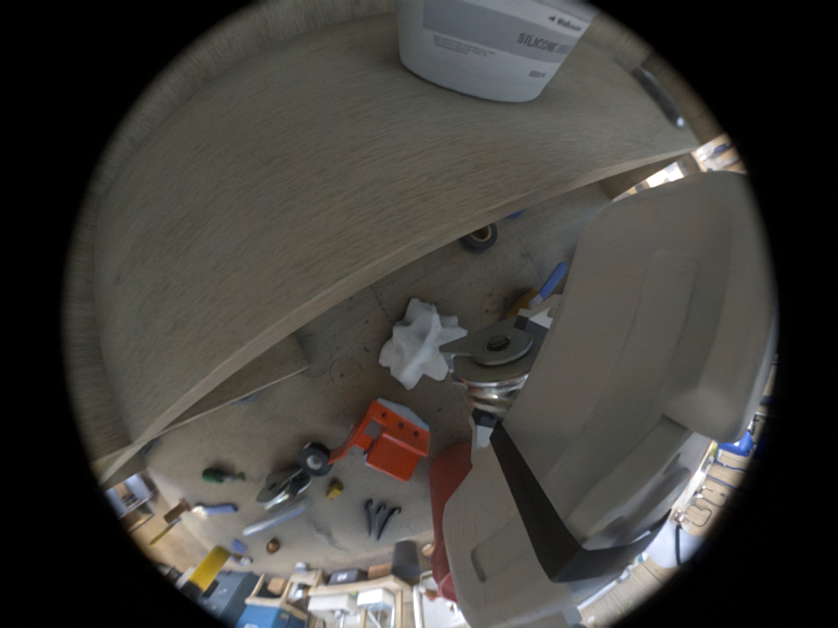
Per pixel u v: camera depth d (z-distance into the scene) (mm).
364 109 54
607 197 358
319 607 675
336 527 293
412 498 307
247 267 50
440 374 271
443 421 314
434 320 267
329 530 291
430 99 56
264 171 51
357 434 238
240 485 278
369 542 297
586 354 54
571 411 51
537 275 332
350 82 53
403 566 1022
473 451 107
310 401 298
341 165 53
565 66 65
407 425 290
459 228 62
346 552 292
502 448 71
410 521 306
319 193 52
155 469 245
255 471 283
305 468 276
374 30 55
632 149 66
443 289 318
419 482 309
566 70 65
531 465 56
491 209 58
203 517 247
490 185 56
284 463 290
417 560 988
